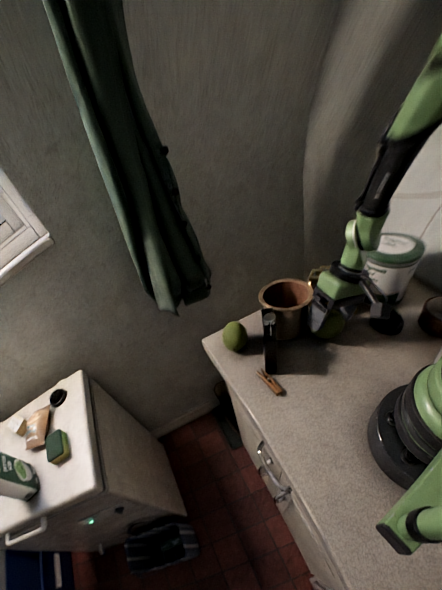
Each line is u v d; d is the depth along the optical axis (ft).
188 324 3.152
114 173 1.200
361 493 1.048
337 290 1.102
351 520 1.016
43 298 2.247
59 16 0.833
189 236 1.738
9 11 0.990
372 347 1.350
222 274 2.685
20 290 2.085
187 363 3.753
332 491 1.110
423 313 1.197
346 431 1.208
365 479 1.067
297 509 1.894
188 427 5.086
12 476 1.889
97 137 1.032
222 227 2.209
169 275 1.919
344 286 1.076
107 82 0.912
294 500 1.866
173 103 1.260
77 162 1.382
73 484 2.005
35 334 2.533
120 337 2.979
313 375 1.431
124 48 0.920
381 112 1.197
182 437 5.029
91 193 1.620
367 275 1.038
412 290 1.400
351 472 1.110
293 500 1.876
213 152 1.564
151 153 1.198
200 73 1.209
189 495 4.401
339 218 1.824
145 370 3.587
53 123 1.180
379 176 0.661
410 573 0.806
